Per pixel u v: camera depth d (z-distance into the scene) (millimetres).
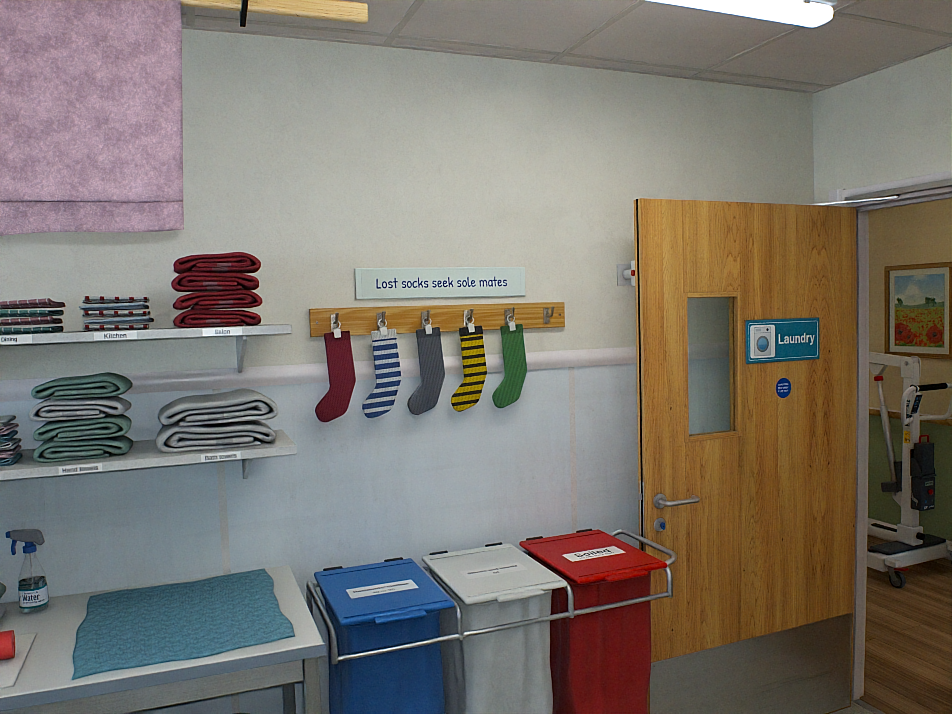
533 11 2184
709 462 2706
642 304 2573
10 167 941
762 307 2764
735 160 2962
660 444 2624
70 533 2152
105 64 977
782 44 2504
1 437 1850
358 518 2467
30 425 2102
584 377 2753
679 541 2673
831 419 2916
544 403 2698
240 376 2294
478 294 2573
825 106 3036
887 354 4627
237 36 2260
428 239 2512
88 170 976
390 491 2503
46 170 955
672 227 2603
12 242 2065
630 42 2463
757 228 2740
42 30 947
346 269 2416
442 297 2539
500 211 2603
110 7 976
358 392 2448
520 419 2666
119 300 1928
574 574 2274
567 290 2712
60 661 1708
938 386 4347
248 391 2162
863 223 2987
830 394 2908
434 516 2564
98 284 2152
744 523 2779
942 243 4694
